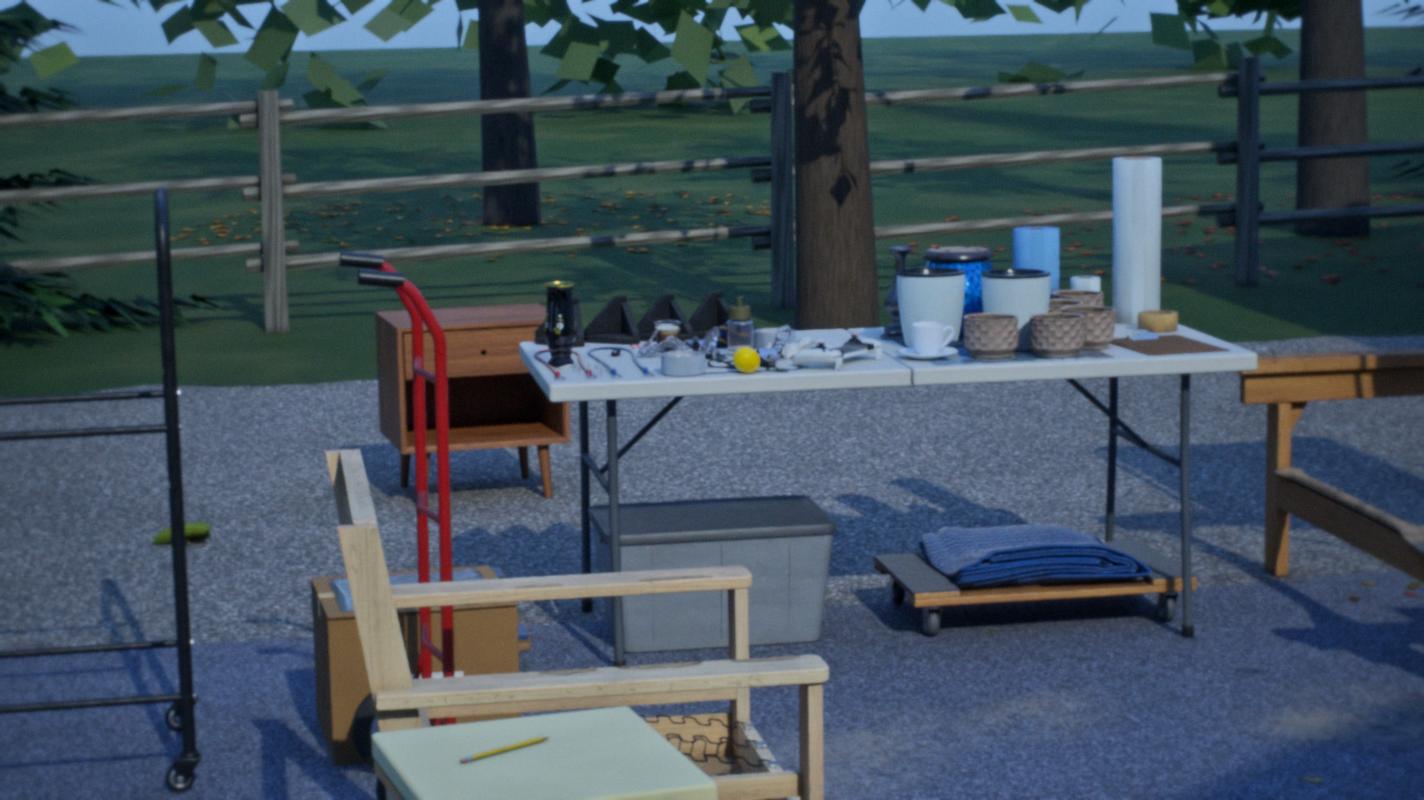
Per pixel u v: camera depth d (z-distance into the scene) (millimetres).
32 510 8777
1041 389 10880
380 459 9585
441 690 4384
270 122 12952
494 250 13411
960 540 7162
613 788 3893
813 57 12493
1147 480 8944
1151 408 10373
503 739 4151
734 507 7026
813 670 4476
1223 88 14207
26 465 9591
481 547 8094
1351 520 6965
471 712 5114
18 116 12781
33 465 9589
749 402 10688
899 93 13790
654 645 6800
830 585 7517
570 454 9616
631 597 6754
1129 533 8124
